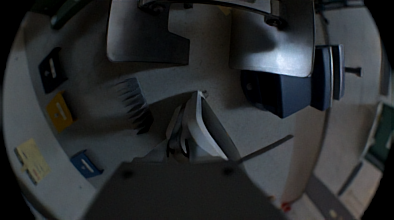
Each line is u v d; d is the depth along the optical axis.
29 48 0.120
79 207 0.194
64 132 0.217
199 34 0.191
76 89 0.191
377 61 0.374
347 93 0.961
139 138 0.242
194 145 0.115
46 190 0.123
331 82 0.121
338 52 0.108
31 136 0.135
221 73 0.217
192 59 0.204
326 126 1.482
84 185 0.257
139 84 0.205
